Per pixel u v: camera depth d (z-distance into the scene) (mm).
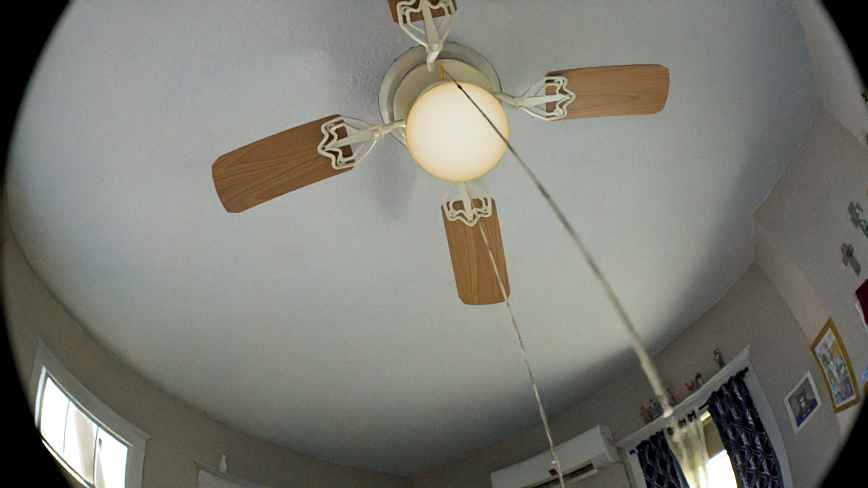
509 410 1920
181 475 1227
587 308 1383
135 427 1122
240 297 1112
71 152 553
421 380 1552
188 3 478
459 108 443
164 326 1174
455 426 1975
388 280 1140
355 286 1139
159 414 1429
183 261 977
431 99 458
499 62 757
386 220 999
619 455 1606
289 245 1005
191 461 1389
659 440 1356
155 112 643
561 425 2076
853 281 448
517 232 1084
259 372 1421
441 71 558
